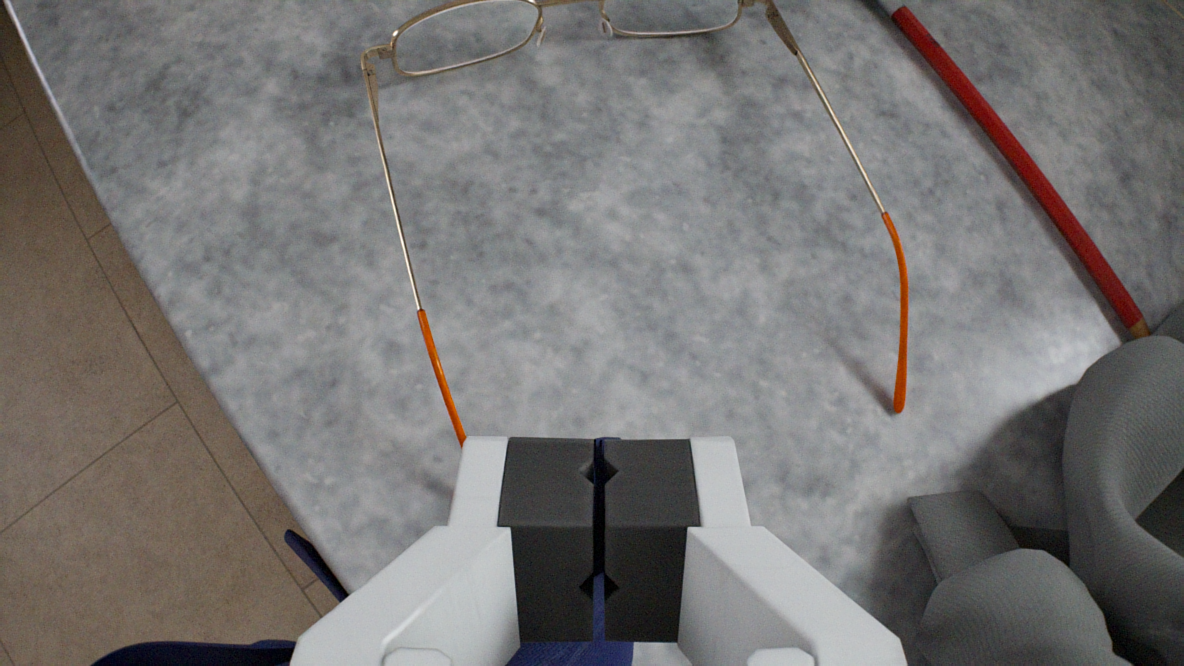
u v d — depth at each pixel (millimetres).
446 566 83
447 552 85
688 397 242
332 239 245
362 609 77
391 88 266
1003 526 225
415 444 227
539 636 97
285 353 231
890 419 247
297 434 223
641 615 96
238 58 264
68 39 259
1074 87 310
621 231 258
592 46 282
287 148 254
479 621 88
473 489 94
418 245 248
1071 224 275
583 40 282
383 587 80
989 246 274
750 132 277
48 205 1193
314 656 72
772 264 260
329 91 263
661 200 263
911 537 235
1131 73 320
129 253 236
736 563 84
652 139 271
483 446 100
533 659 119
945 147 287
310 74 265
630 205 261
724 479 95
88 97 252
